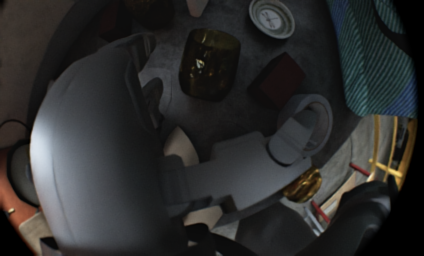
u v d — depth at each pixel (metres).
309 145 0.168
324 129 0.156
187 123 0.222
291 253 0.076
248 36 0.201
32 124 0.283
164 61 0.221
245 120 0.211
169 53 0.219
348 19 0.103
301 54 0.189
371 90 0.086
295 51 0.191
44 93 0.273
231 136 0.215
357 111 0.127
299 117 0.055
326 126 0.152
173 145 0.198
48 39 0.186
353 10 0.080
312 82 0.189
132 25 0.225
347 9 0.094
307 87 0.192
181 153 0.188
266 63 0.200
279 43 0.194
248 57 0.204
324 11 0.166
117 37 0.209
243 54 0.204
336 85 0.179
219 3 0.202
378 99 0.069
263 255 0.108
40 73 0.205
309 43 0.184
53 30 0.182
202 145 0.222
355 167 0.742
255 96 0.199
